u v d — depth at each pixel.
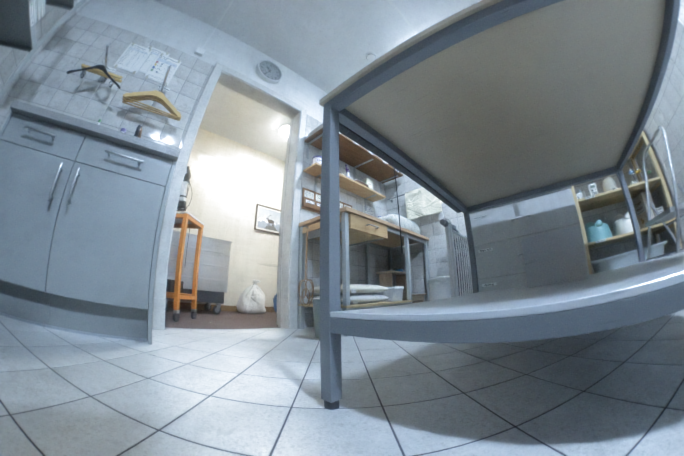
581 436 0.145
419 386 0.532
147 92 1.076
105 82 0.931
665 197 0.698
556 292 0.342
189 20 1.442
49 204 0.492
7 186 0.318
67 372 0.252
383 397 0.486
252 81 1.892
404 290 2.564
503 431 0.248
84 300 0.561
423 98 0.643
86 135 0.634
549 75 0.458
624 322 0.140
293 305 1.773
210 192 3.120
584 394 0.243
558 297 0.256
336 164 0.607
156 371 0.481
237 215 3.381
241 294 2.987
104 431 0.159
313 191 2.189
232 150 3.499
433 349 0.925
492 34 0.394
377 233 1.864
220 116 2.950
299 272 1.870
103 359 0.419
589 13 0.226
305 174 2.182
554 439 0.172
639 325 0.390
